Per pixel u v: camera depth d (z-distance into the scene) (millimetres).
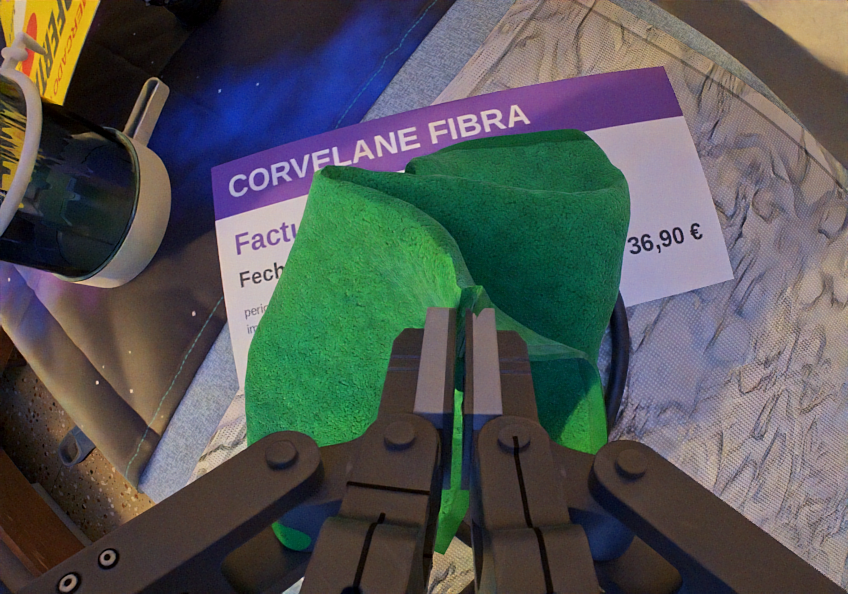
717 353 176
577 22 199
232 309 196
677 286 180
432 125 197
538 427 77
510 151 187
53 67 179
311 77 207
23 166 117
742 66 190
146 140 210
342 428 175
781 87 250
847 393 166
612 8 198
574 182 176
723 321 178
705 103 188
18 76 122
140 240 190
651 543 60
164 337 200
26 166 118
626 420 177
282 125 206
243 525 61
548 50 198
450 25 205
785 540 161
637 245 183
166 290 202
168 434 195
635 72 192
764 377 173
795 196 179
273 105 208
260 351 178
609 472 68
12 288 214
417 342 107
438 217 158
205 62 216
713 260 179
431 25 205
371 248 149
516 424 76
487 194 153
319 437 178
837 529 159
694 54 192
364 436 76
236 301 196
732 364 175
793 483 165
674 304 181
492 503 64
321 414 177
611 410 172
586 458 77
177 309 200
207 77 214
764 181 182
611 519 67
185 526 58
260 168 202
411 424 77
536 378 171
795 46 213
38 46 132
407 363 101
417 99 202
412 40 205
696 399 175
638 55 194
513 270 159
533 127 193
